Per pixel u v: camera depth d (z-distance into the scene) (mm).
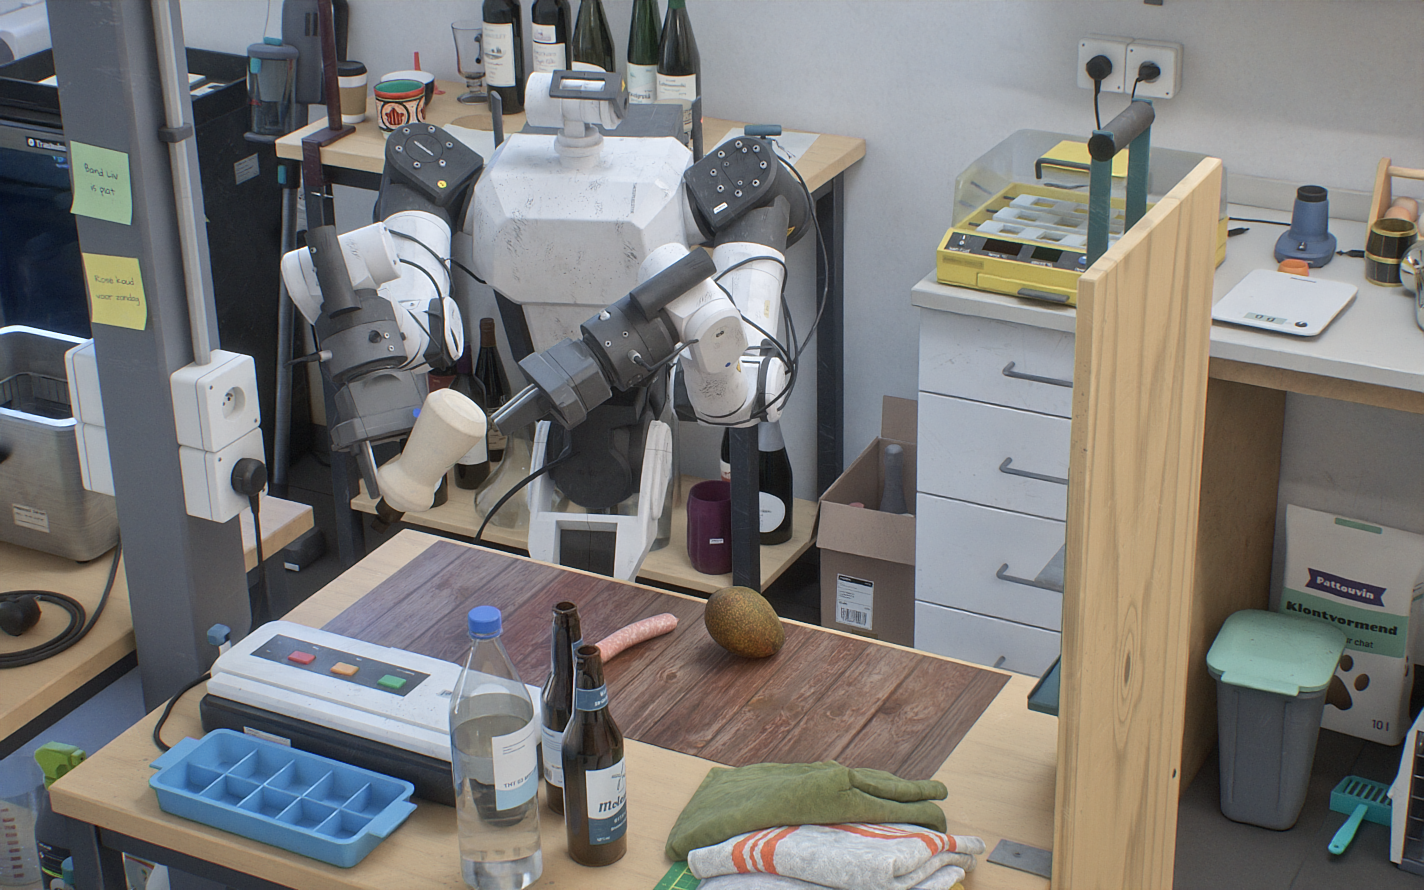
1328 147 4004
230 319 4985
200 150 4803
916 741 2543
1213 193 2316
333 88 4432
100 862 2531
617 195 2987
